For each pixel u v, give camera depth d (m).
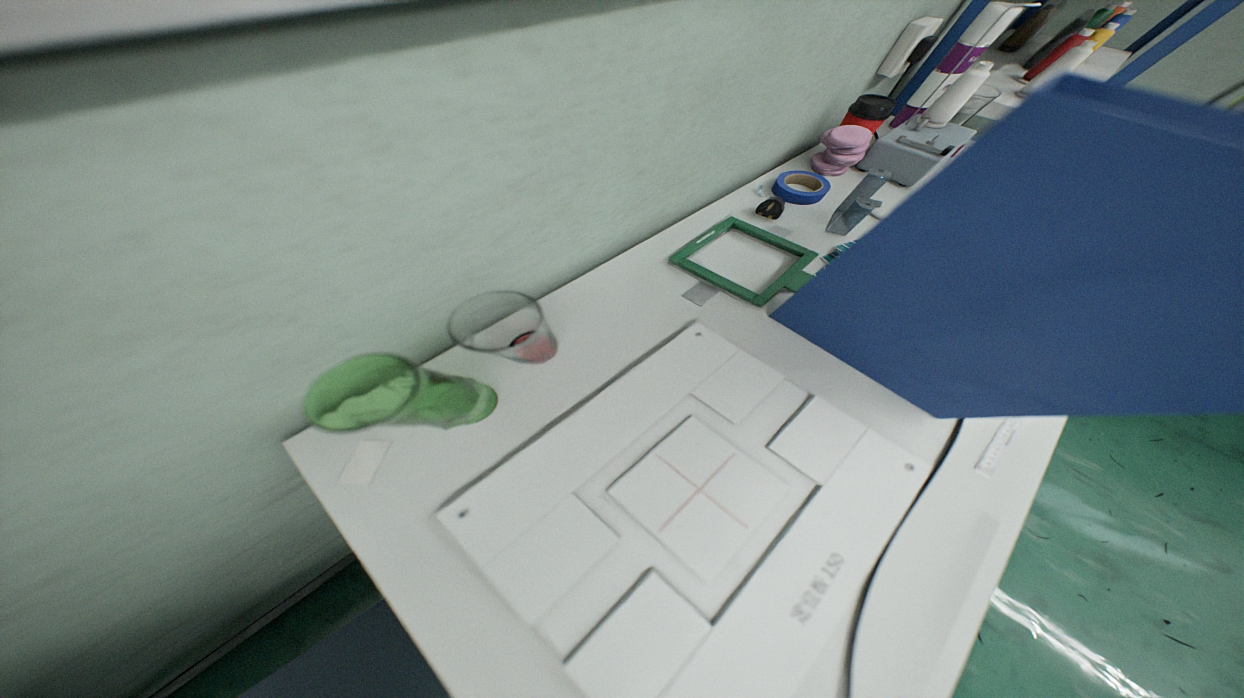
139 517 0.291
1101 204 0.152
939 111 0.573
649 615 0.248
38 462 0.204
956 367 0.284
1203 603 0.904
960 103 0.555
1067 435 1.159
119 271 0.161
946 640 0.257
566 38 0.212
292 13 0.135
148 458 0.251
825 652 0.251
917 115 0.627
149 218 0.154
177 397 0.229
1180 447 1.148
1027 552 0.957
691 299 0.438
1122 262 0.162
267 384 0.269
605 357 0.389
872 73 0.601
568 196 0.329
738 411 0.340
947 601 0.271
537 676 0.239
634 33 0.239
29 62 0.109
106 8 0.100
